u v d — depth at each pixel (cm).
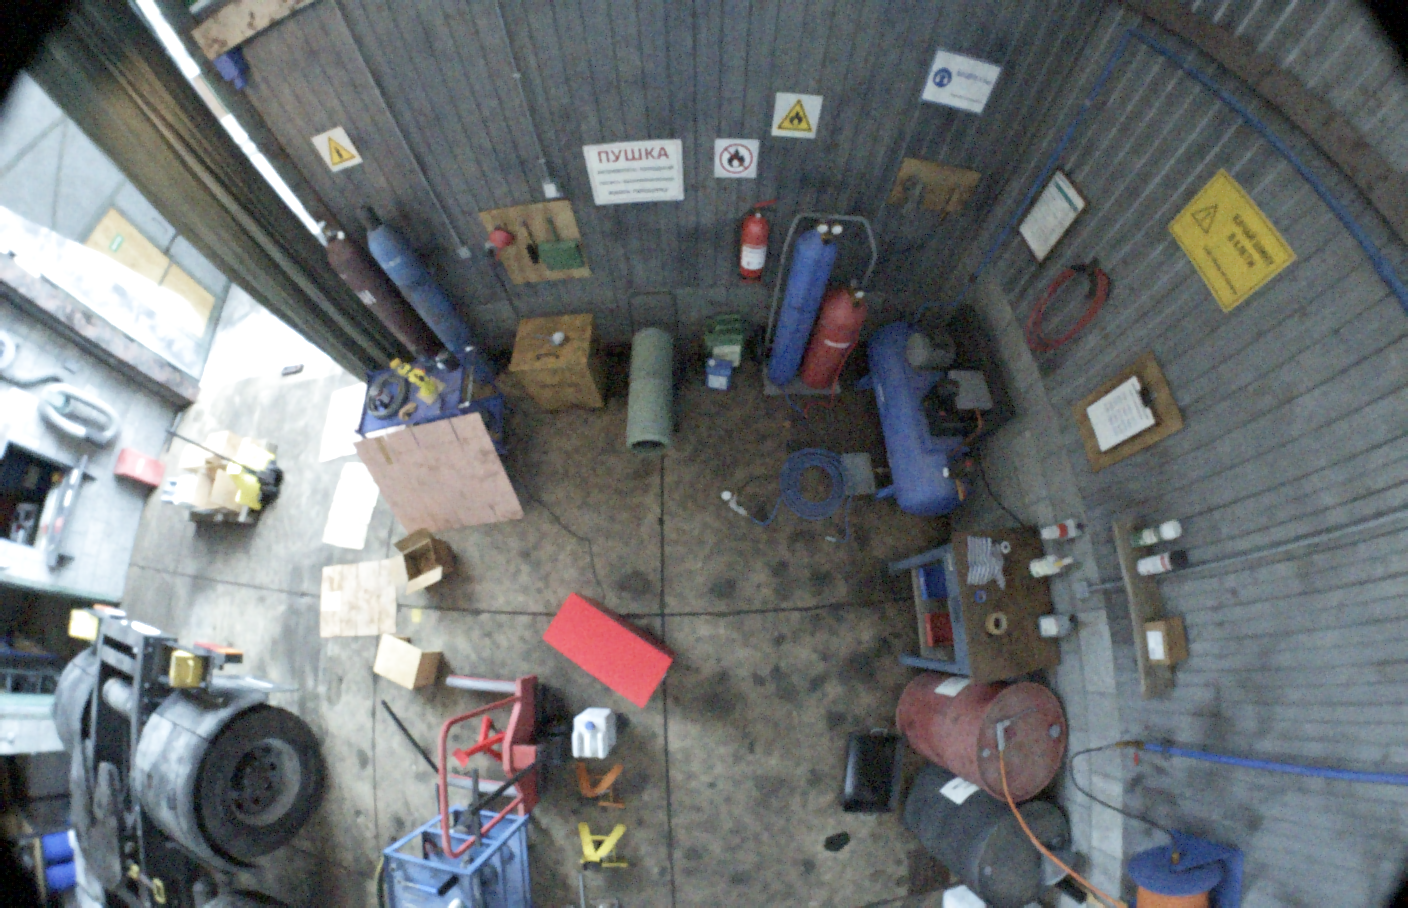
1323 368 51.4
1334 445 49.9
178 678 119.0
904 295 276.2
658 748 221.3
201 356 311.9
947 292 259.5
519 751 180.2
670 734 224.6
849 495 281.6
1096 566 146.4
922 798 191.2
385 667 206.2
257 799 152.7
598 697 231.0
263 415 295.6
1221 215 73.5
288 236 144.7
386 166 154.0
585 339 249.3
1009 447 210.5
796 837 201.7
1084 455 154.7
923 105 147.0
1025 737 149.1
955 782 182.6
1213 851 59.6
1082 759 135.7
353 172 150.8
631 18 114.4
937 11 105.6
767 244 222.0
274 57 84.4
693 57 132.1
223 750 125.5
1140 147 96.0
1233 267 74.3
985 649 165.2
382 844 181.0
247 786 138.6
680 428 290.3
